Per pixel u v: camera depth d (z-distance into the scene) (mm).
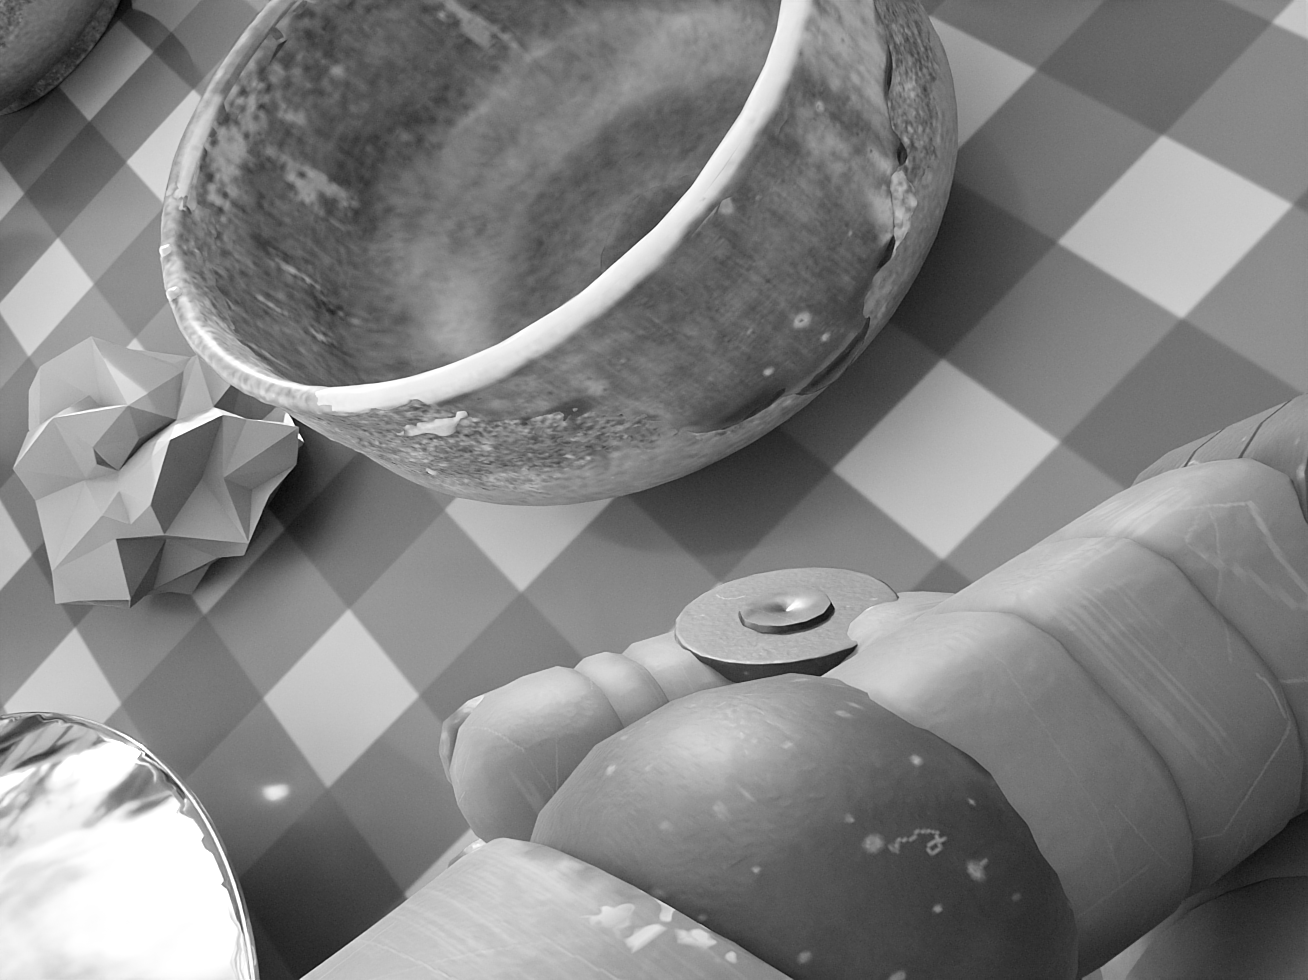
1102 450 288
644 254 254
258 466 370
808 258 268
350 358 343
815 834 68
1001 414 301
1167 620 78
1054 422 295
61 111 514
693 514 327
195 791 366
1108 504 87
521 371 262
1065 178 314
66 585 378
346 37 344
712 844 69
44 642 414
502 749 116
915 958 68
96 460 375
